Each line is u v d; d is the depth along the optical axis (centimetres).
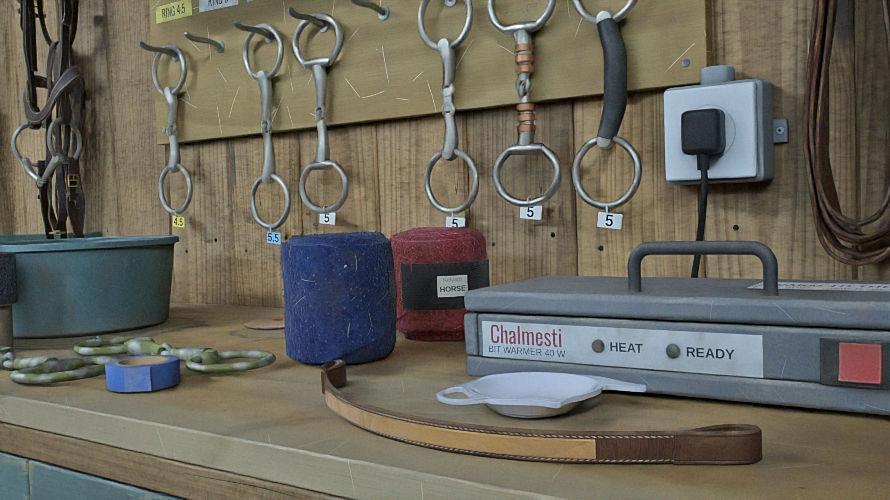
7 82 158.4
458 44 96.6
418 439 47.9
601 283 66.5
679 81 83.8
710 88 79.1
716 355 54.6
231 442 51.9
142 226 137.8
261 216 121.7
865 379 49.0
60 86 135.5
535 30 91.0
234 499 51.9
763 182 81.8
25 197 157.8
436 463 45.1
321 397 62.0
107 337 97.2
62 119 135.8
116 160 140.7
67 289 96.8
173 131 126.3
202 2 123.1
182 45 126.3
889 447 44.9
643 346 57.2
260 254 122.3
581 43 89.6
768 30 80.7
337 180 113.1
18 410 66.0
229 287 126.5
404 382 66.1
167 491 55.7
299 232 117.8
